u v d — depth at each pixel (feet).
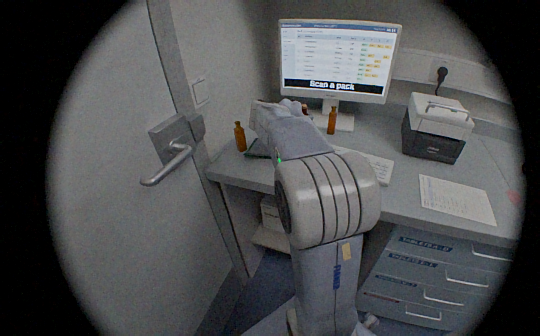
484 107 2.539
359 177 0.644
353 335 1.114
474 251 1.765
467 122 1.844
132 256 1.522
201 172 2.165
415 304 2.708
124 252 1.446
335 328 0.923
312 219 0.607
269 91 3.447
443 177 2.020
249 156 2.318
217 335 3.287
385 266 2.357
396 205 1.755
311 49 2.412
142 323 1.690
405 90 2.831
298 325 1.086
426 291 2.423
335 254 0.737
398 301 2.791
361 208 0.643
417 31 2.326
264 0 2.600
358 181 0.640
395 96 2.933
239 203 2.986
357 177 0.643
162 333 1.971
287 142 0.835
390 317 3.221
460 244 1.774
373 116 3.118
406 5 2.181
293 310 1.258
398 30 2.035
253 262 4.098
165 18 1.329
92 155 1.113
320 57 2.445
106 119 1.149
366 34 2.152
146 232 1.625
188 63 1.723
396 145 2.484
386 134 2.692
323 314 0.879
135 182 1.448
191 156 1.974
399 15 2.286
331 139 2.609
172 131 1.569
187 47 1.662
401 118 3.033
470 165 2.169
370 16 2.410
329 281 0.791
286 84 2.771
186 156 1.503
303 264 0.749
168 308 2.023
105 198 1.245
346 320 0.931
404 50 2.396
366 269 2.791
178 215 1.960
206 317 2.828
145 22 1.194
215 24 1.894
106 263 1.307
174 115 1.643
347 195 0.626
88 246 1.166
